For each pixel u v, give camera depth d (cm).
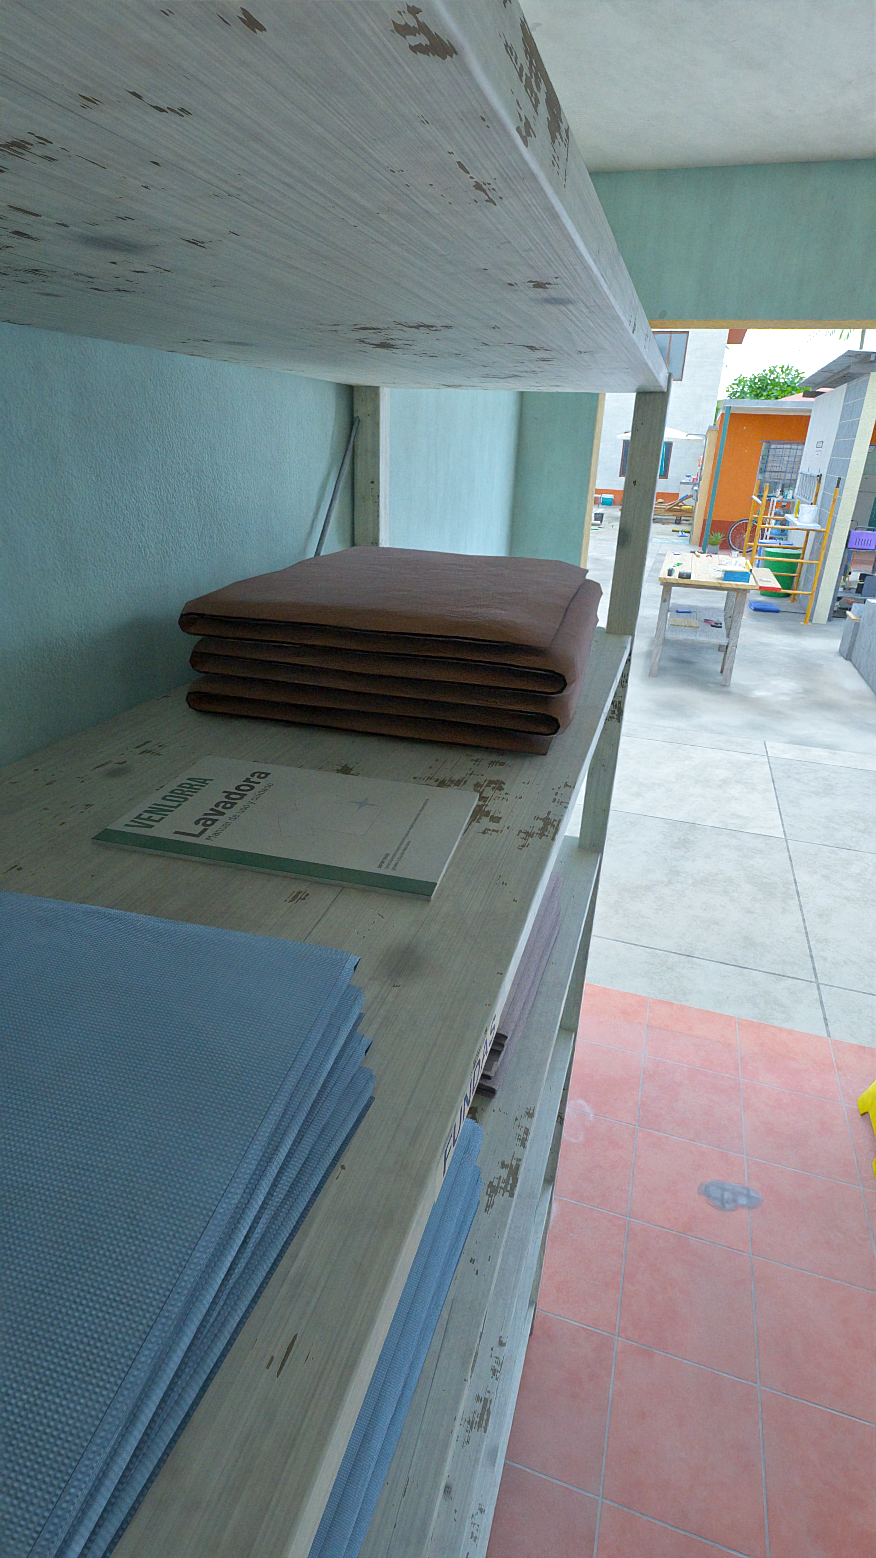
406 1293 46.9
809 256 167.5
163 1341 16.8
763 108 137.2
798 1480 144.2
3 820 48.5
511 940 38.8
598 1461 146.1
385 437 104.7
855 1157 212.1
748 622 875.5
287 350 61.5
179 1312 17.3
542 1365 161.3
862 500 1766.5
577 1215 193.4
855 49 115.6
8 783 53.5
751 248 170.1
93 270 32.7
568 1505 139.7
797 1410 155.0
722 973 285.4
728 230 170.2
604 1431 150.6
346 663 61.6
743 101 134.8
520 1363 150.8
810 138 149.4
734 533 1509.1
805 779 458.6
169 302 40.3
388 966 36.5
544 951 87.6
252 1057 23.8
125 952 28.4
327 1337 21.3
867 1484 143.9
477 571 80.0
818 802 428.9
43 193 22.1
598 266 29.7
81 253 29.6
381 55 13.4
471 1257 57.8
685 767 469.1
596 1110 224.4
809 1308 173.9
